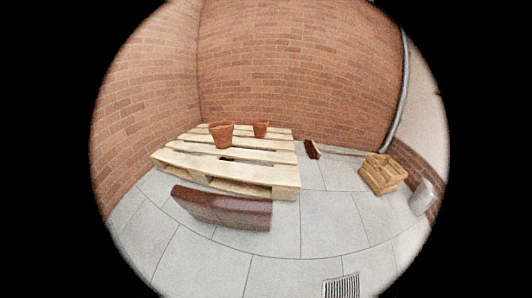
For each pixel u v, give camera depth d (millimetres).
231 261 259
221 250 291
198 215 342
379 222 337
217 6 405
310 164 837
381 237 256
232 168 538
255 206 274
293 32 610
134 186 391
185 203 271
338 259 247
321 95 915
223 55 806
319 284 172
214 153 650
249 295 148
